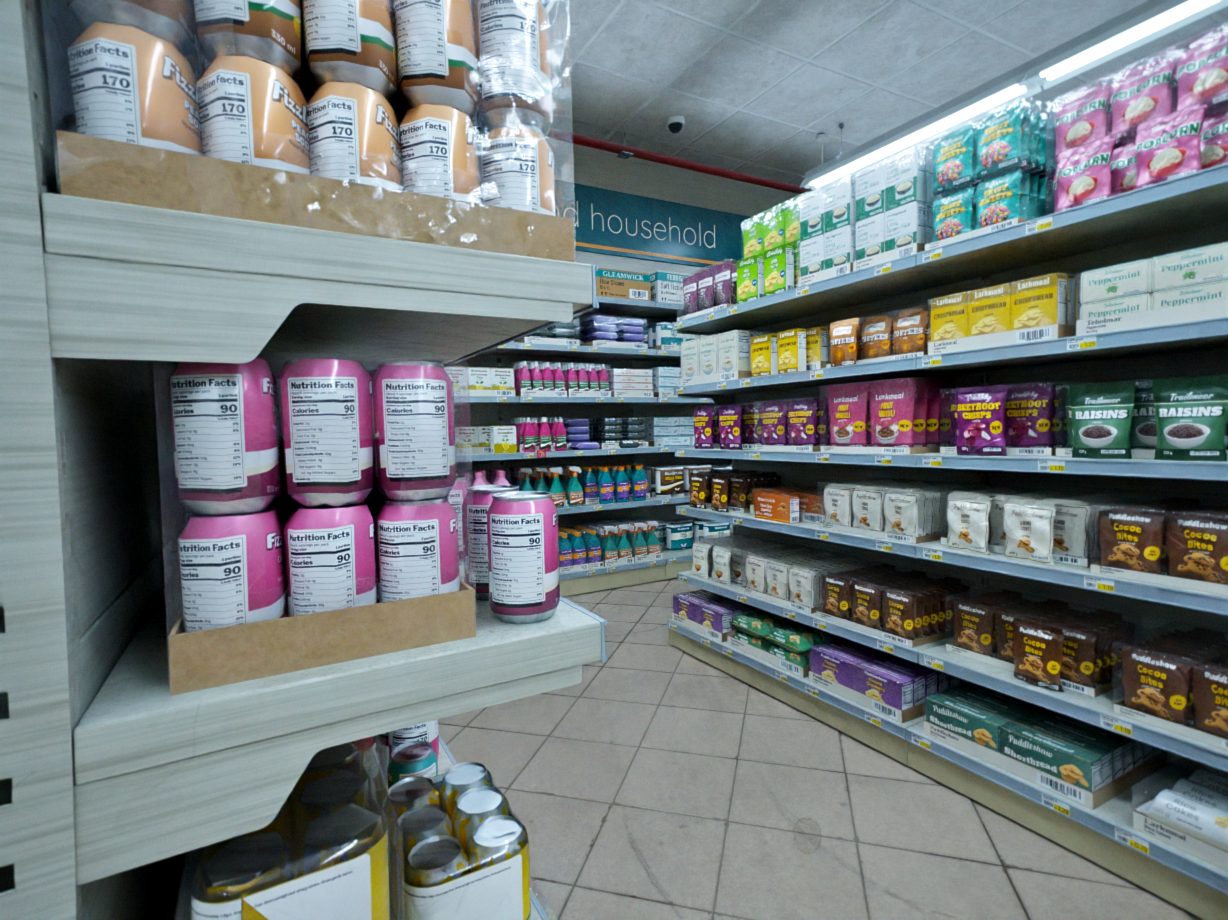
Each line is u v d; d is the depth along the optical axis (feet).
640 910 4.722
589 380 13.965
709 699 8.269
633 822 5.749
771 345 8.412
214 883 1.507
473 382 12.621
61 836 1.266
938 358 6.278
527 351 13.548
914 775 6.432
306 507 1.654
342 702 1.509
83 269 1.264
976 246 5.921
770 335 8.407
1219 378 4.608
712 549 10.112
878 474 8.349
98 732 1.289
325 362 1.573
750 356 9.119
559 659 1.788
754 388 9.255
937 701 6.299
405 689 1.580
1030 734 5.626
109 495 1.683
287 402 1.565
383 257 1.531
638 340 14.536
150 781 1.337
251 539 1.503
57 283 1.246
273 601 1.546
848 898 4.806
